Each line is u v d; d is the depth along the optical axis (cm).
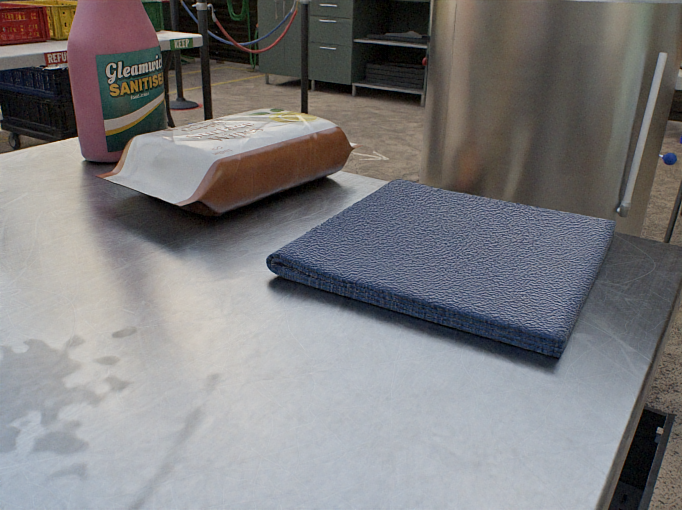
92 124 57.4
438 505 22.6
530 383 29.4
